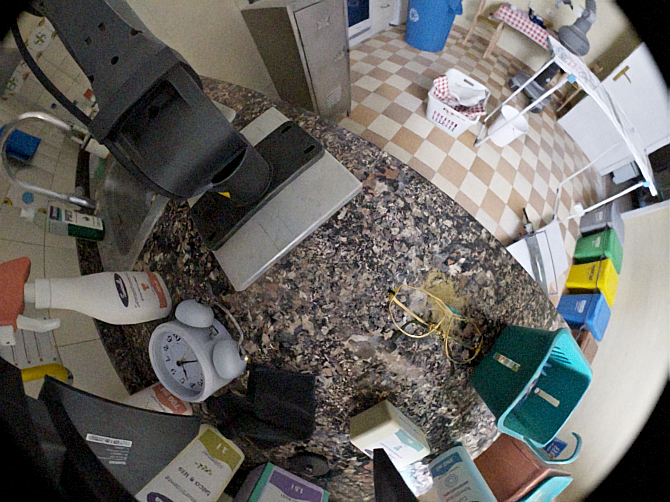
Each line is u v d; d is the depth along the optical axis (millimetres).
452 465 97
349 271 198
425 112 1174
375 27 1303
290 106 251
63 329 125
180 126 73
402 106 1211
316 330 192
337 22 524
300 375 182
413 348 172
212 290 218
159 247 247
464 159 1069
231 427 160
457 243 184
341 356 183
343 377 177
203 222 205
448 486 70
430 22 945
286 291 204
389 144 1167
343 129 229
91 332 181
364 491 125
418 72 1258
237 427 157
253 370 191
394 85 1259
